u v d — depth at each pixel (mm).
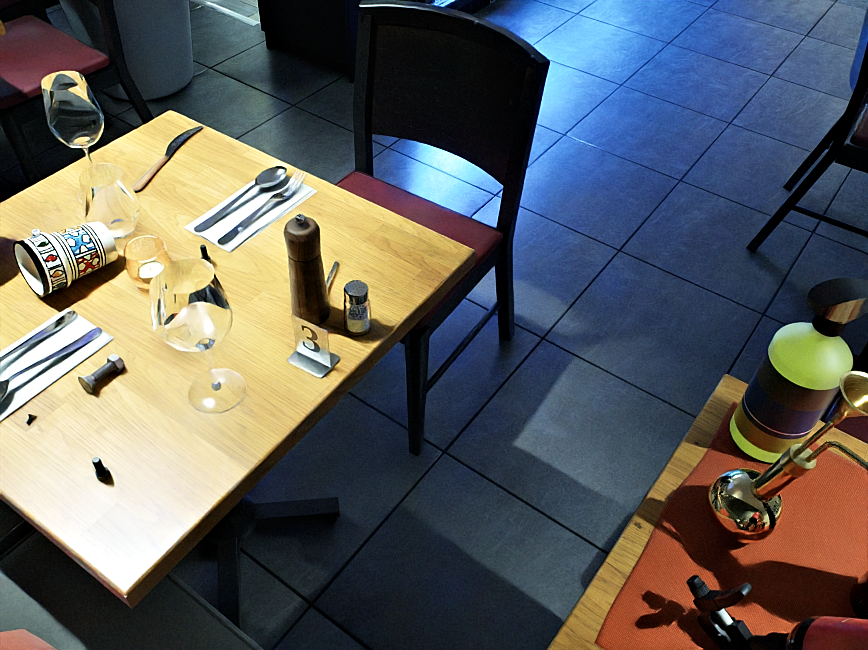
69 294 1126
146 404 991
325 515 1673
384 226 1257
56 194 1291
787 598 833
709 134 2876
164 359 1045
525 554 1672
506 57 1550
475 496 1769
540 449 1865
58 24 3344
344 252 1209
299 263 1012
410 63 1691
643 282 2294
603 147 2795
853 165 2085
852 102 1978
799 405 867
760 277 2325
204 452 942
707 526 891
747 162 2753
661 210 2542
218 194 1304
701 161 2749
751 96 3083
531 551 1678
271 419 980
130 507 887
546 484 1797
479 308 2197
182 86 2971
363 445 1858
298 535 1688
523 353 2082
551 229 2456
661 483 930
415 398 1682
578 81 3127
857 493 928
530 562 1660
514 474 1813
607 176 2669
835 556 869
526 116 1548
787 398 868
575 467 1832
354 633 1542
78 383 1012
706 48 3363
